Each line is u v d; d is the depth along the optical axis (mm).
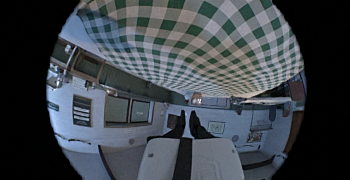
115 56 186
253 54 94
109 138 1323
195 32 101
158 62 223
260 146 1061
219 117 2666
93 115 1047
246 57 113
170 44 140
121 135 1730
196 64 205
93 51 131
